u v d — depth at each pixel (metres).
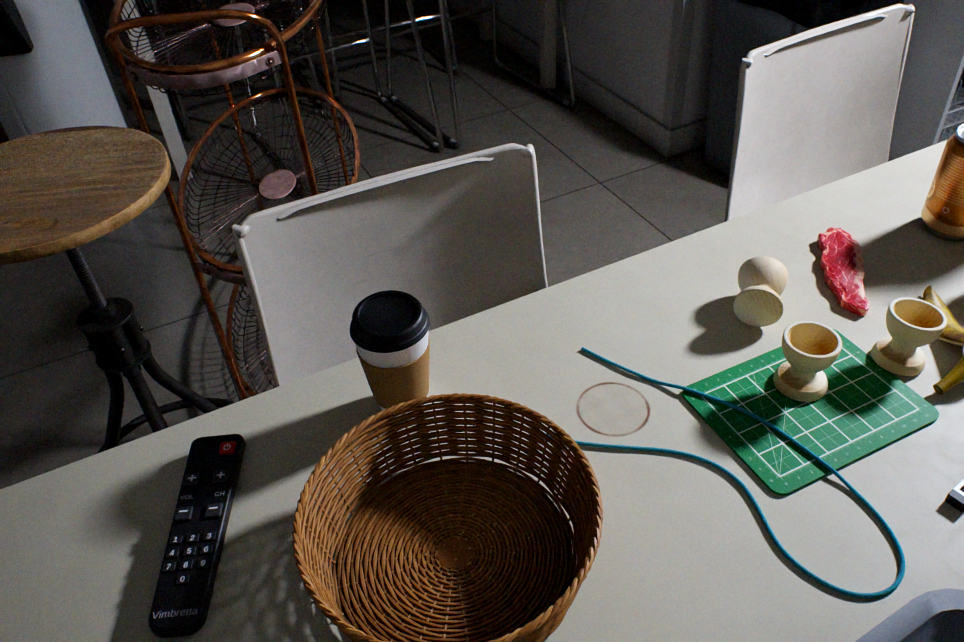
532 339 0.764
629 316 0.784
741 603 0.545
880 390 0.687
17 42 2.086
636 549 0.581
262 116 2.861
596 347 0.751
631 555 0.578
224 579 0.578
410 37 3.393
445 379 0.727
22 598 0.573
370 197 0.893
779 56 1.142
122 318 1.097
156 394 1.780
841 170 1.358
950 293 0.788
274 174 1.695
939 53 2.033
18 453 1.663
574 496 0.584
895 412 0.667
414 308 0.644
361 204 0.892
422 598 0.555
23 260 0.864
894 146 2.250
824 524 0.590
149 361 1.176
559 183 2.405
